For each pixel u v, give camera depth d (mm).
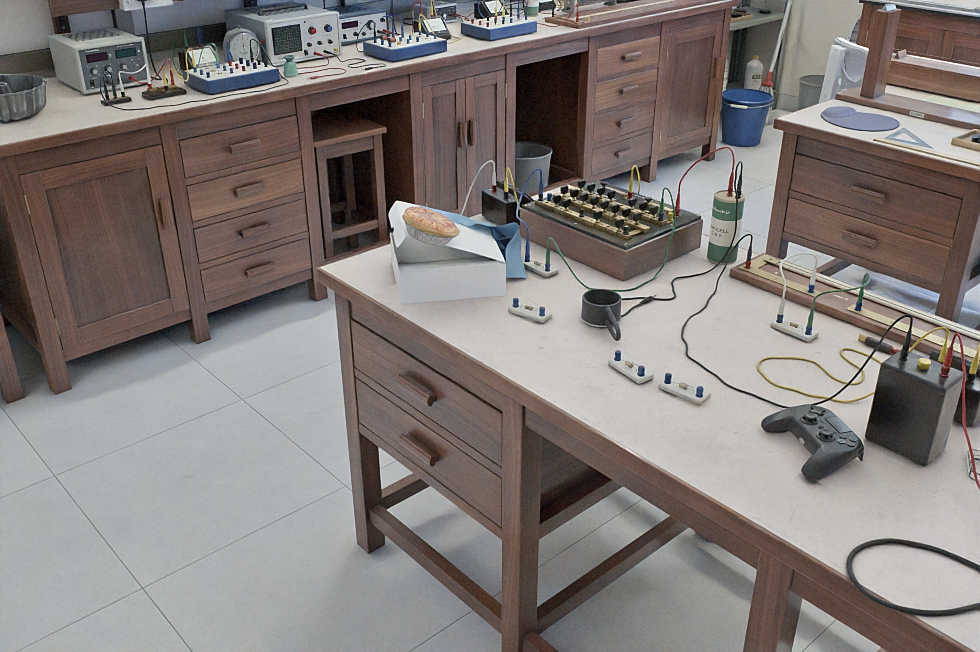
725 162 5157
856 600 1255
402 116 3800
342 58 3642
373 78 3475
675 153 4954
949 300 2897
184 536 2509
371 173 3802
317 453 2832
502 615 2027
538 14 4420
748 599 2312
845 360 1755
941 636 1173
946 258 2864
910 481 1441
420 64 3595
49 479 2721
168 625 2236
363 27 3864
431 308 1935
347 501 2637
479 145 3996
